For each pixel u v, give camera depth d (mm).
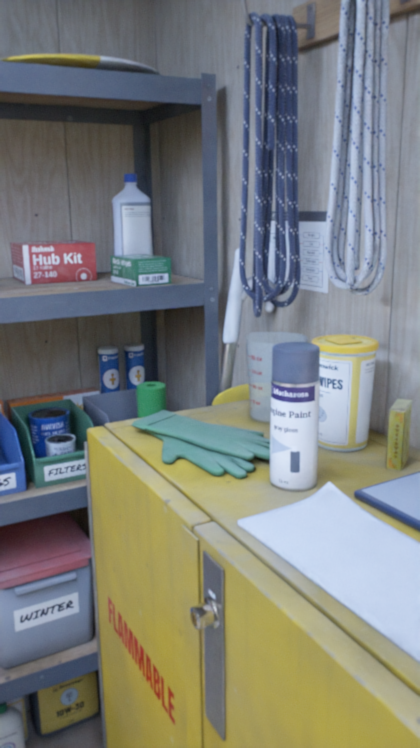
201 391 1742
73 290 1391
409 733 501
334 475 958
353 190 940
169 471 981
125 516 1052
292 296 1197
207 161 1424
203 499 886
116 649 1200
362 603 639
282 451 897
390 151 1030
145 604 1020
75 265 1545
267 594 674
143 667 1069
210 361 1537
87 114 1668
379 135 936
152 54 1719
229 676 779
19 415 1633
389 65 1009
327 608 643
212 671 812
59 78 1246
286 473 901
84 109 1662
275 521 807
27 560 1506
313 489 912
